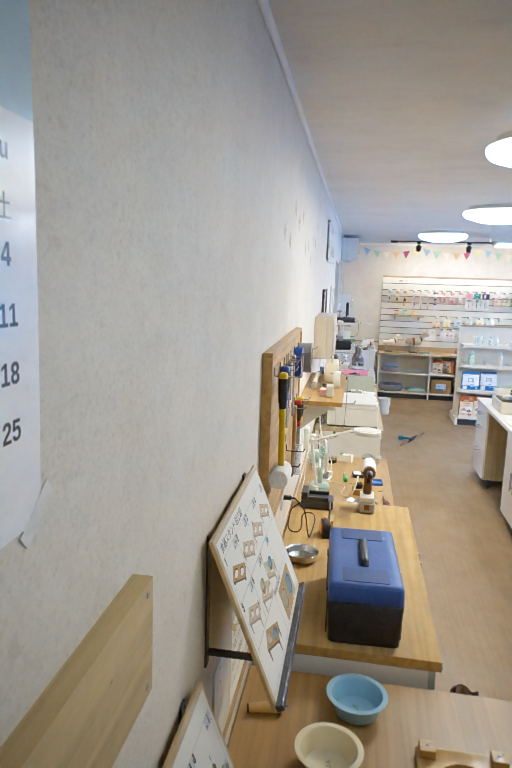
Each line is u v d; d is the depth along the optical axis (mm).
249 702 1536
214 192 978
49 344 477
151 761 820
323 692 1581
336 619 1695
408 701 1560
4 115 397
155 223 706
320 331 3604
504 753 1352
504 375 8099
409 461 6369
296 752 1315
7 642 444
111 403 608
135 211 642
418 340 9727
